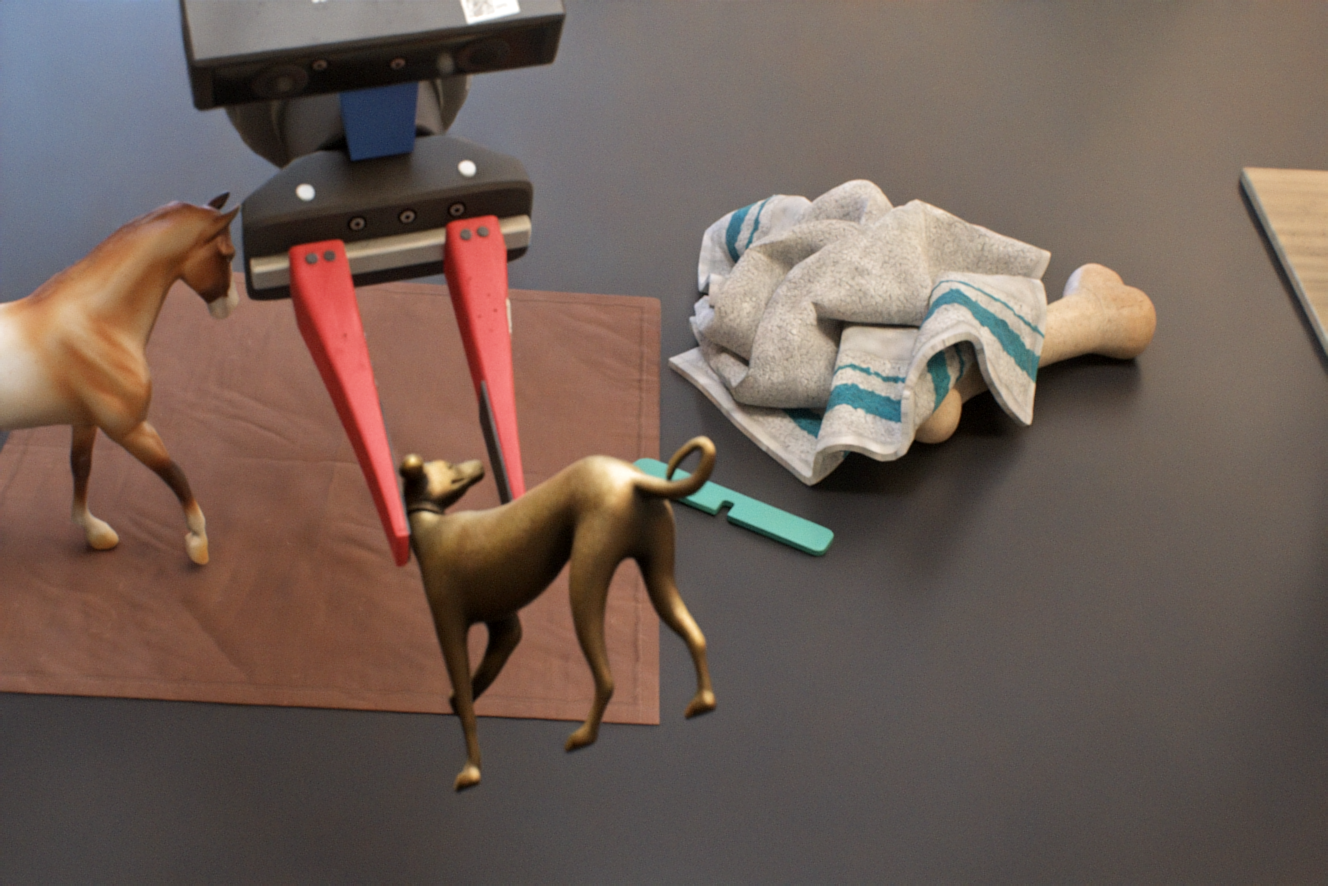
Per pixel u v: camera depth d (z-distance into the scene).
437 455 0.993
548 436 1.012
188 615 0.888
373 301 1.101
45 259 1.117
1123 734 0.866
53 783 0.806
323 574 0.915
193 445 0.988
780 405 1.028
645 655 0.886
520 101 1.307
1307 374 1.104
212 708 0.844
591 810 0.811
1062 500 0.998
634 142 1.272
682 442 1.017
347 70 0.644
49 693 0.845
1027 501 0.995
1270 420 1.066
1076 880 0.798
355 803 0.806
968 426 1.044
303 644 0.877
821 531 0.959
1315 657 0.915
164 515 0.943
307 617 0.891
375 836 0.793
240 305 1.091
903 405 0.968
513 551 0.609
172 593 0.899
